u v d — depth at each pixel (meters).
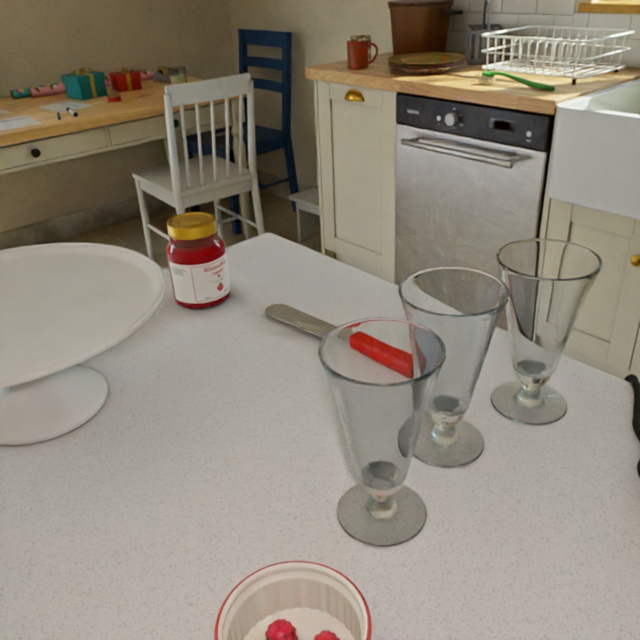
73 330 0.557
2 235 3.303
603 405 0.609
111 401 0.649
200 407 0.633
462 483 0.528
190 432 0.601
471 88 1.981
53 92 3.074
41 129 2.476
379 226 2.568
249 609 0.406
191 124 2.930
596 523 0.486
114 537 0.495
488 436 0.577
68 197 3.473
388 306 0.796
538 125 1.873
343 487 0.530
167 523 0.505
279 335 0.746
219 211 3.295
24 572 0.470
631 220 1.783
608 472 0.532
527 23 2.401
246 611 0.404
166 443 0.588
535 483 0.525
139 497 0.531
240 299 0.829
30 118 2.615
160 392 0.658
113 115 2.641
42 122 2.543
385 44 2.951
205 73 3.752
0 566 0.476
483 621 0.420
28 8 3.040
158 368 0.697
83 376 0.650
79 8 3.186
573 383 0.641
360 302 0.808
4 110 2.786
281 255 0.945
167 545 0.486
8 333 0.558
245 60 3.566
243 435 0.593
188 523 0.504
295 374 0.676
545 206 1.969
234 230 3.463
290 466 0.555
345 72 2.346
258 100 3.812
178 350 0.728
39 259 0.696
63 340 0.543
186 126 2.917
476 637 0.410
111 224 3.675
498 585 0.443
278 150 3.839
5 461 0.577
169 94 2.458
